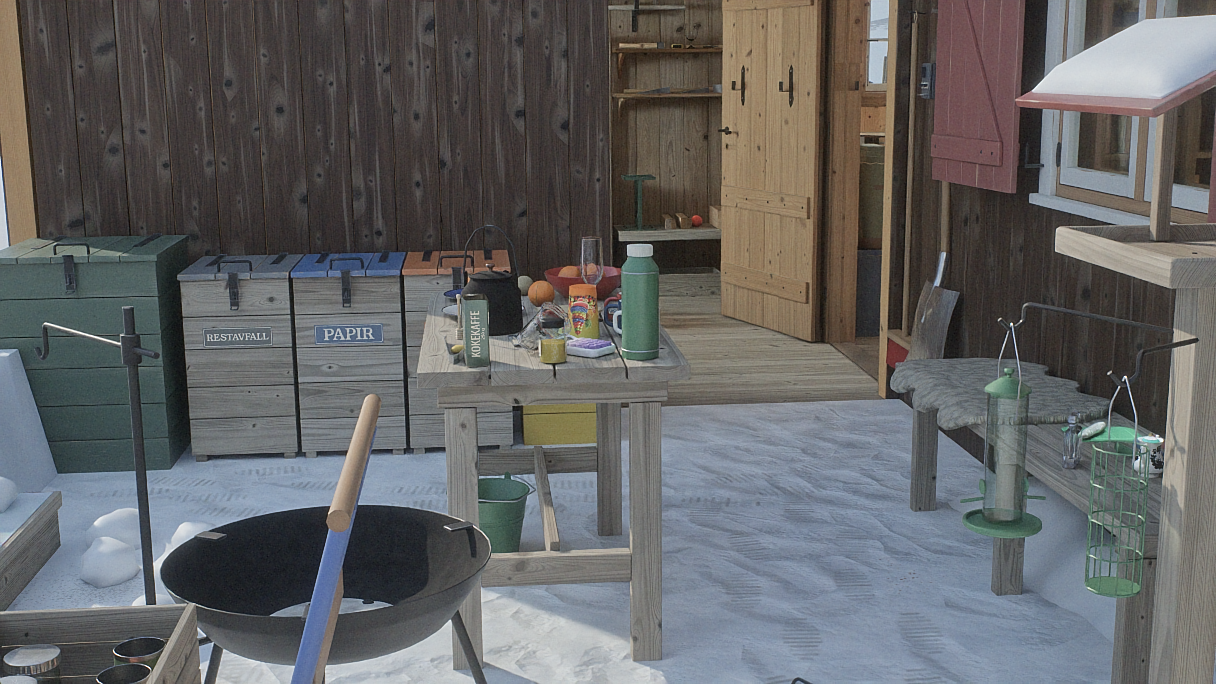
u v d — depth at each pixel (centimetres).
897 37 556.3
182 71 533.7
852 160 684.7
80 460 489.6
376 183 548.6
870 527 424.9
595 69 547.7
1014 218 456.0
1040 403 381.0
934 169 478.4
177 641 199.5
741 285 753.3
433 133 546.7
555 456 413.8
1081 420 368.3
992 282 477.2
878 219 706.1
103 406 486.6
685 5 840.2
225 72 535.4
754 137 731.2
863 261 710.6
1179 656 215.0
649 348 315.7
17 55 527.0
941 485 466.1
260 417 500.7
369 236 552.4
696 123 865.1
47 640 210.7
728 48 746.4
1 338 479.3
